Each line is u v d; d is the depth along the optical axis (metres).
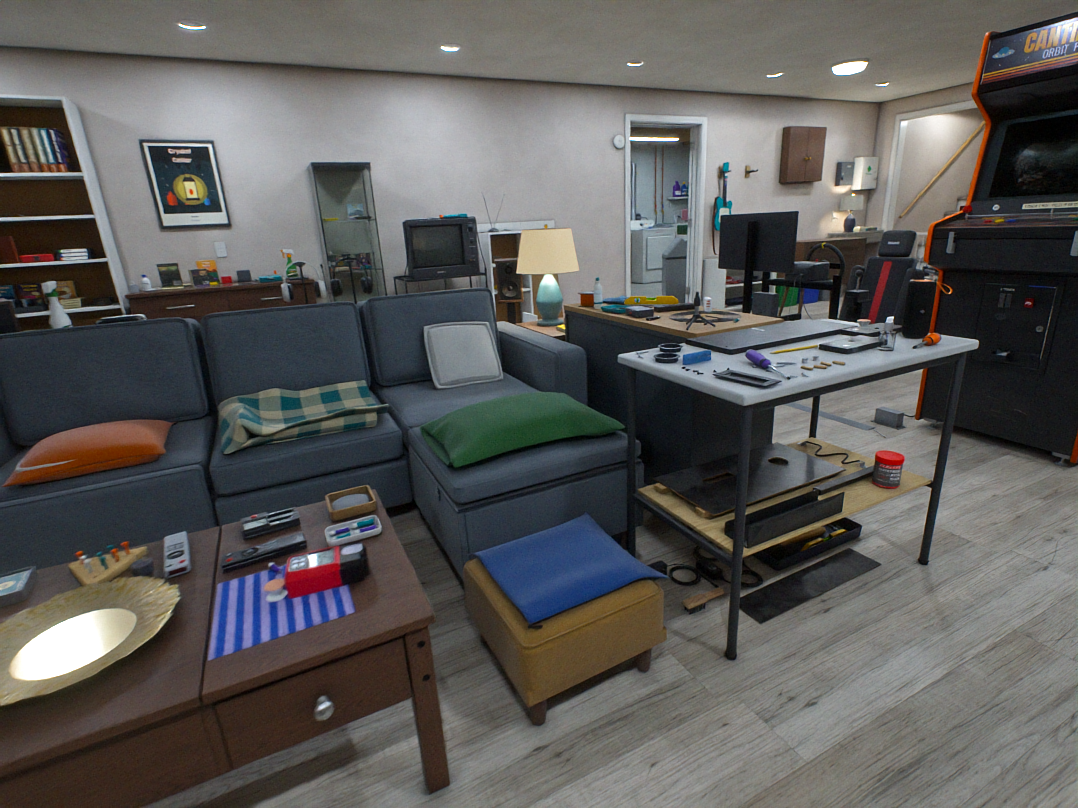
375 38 3.714
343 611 1.047
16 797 0.810
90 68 3.710
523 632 1.229
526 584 1.354
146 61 3.826
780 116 6.388
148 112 3.898
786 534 1.472
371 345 2.562
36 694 0.860
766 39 4.192
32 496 1.694
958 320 2.648
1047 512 2.062
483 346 2.645
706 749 1.220
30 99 3.429
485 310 2.759
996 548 1.866
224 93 4.061
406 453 2.192
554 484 1.718
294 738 0.984
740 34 4.041
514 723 1.308
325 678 0.981
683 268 7.016
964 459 2.517
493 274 5.288
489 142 4.996
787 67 5.052
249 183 4.268
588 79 5.093
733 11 3.571
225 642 0.984
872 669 1.406
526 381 2.647
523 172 5.206
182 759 0.905
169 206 4.076
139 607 1.076
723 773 1.165
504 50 4.115
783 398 1.295
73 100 3.713
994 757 1.170
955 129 7.377
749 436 1.266
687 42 4.160
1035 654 1.427
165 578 1.182
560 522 1.761
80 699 0.878
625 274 5.991
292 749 1.272
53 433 2.068
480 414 1.832
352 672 1.002
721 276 6.212
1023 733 1.219
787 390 1.265
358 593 1.099
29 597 1.143
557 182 5.381
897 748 1.200
